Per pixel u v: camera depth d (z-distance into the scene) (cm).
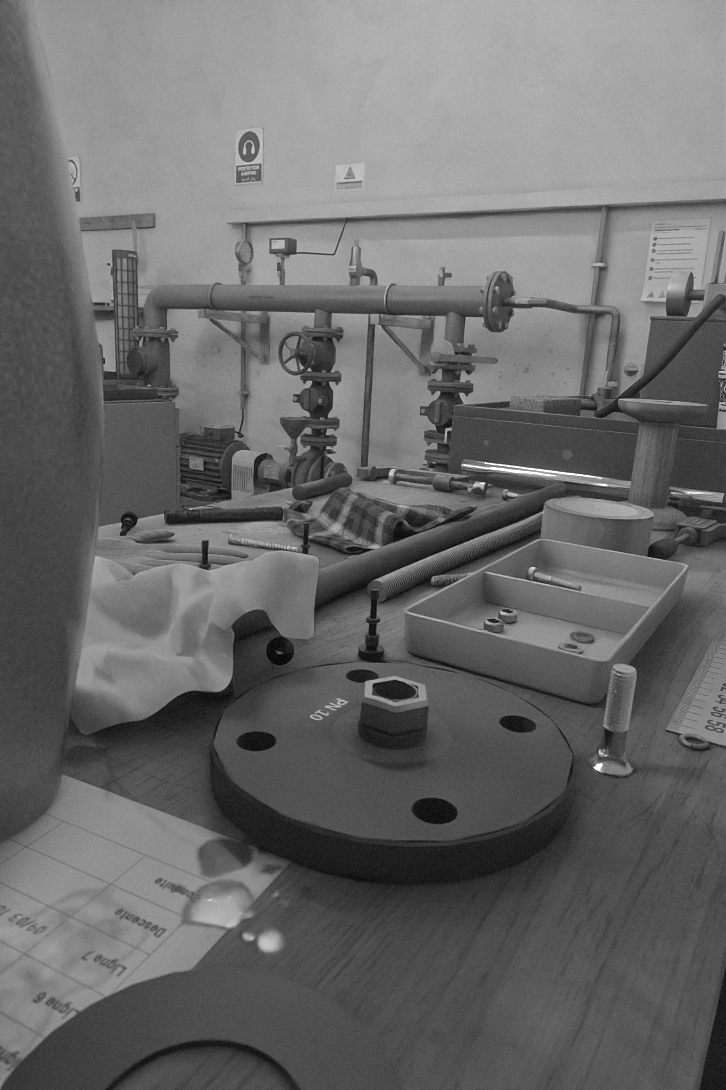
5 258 22.8
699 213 278.6
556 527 72.9
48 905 25.9
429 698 38.9
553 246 308.2
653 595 63.3
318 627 52.9
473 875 28.3
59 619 27.6
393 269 347.4
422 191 332.9
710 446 100.8
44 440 24.7
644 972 24.5
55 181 24.8
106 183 430.7
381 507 80.3
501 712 37.8
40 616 26.6
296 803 29.4
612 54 283.5
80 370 26.1
